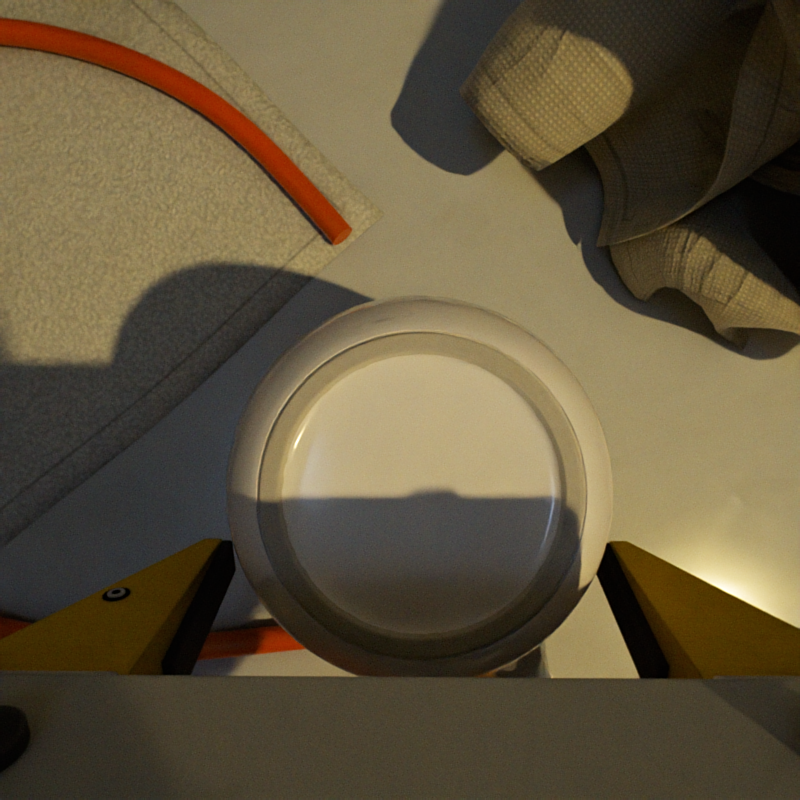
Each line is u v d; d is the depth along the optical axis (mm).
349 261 205
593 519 97
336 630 94
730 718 53
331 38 210
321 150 207
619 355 204
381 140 208
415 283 205
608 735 51
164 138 206
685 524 201
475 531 97
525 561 97
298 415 96
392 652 94
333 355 97
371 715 53
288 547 95
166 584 106
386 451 97
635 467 202
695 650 88
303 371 98
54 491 199
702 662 86
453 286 205
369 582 96
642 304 205
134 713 53
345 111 208
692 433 203
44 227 204
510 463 98
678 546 201
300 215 205
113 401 201
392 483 97
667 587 105
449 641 94
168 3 209
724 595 103
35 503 198
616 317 205
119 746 50
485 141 208
